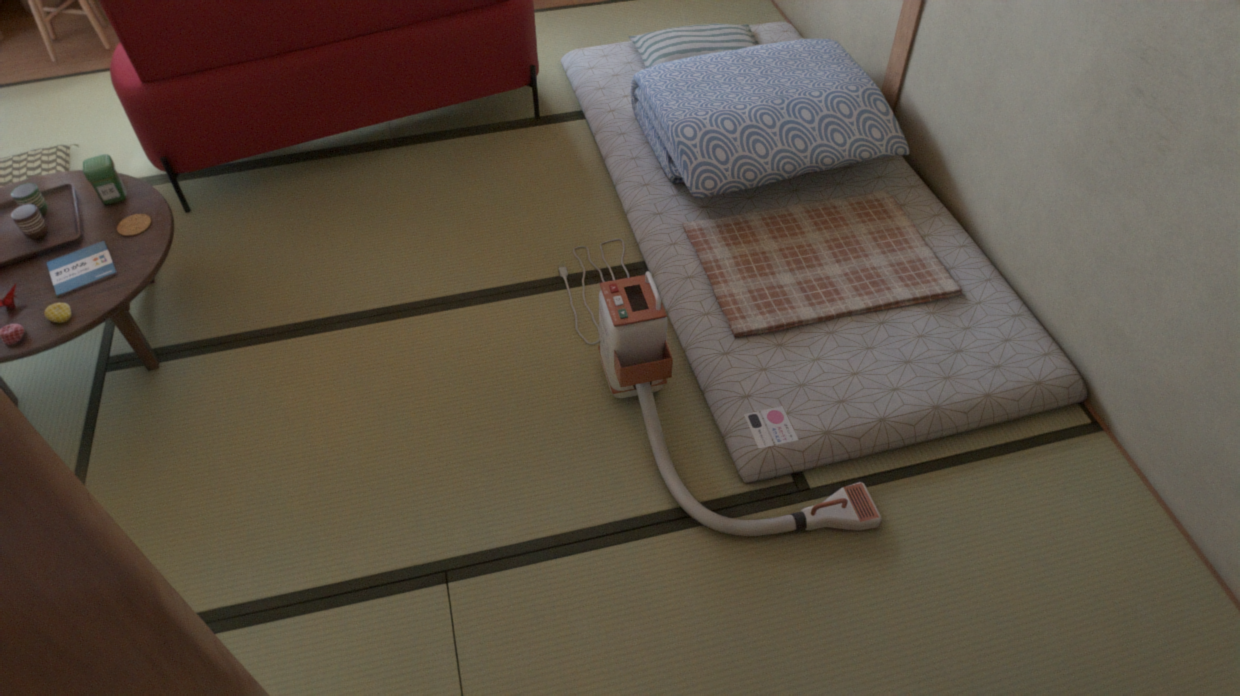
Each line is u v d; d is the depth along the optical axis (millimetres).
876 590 1935
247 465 2169
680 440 2217
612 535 2034
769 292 2453
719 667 1820
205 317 2521
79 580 152
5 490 135
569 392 2325
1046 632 1863
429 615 1901
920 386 2235
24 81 3431
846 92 2791
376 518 2066
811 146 2669
